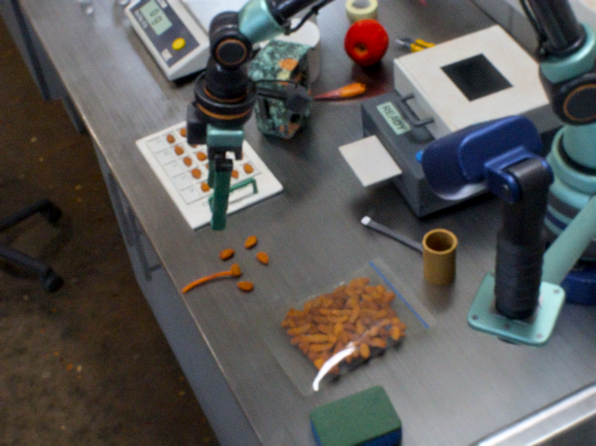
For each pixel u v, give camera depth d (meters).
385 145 1.460
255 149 1.581
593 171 1.205
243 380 1.275
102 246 2.747
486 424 1.198
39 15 1.905
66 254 2.738
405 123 1.460
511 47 1.472
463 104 1.393
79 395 2.407
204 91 1.113
